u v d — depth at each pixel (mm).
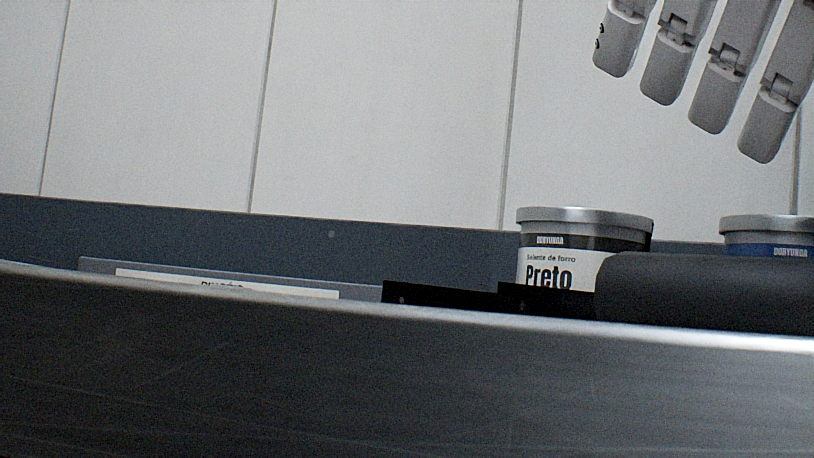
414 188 962
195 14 1069
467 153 953
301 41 1026
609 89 926
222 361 251
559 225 743
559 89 940
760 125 452
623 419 221
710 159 888
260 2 1048
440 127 966
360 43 1007
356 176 981
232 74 1042
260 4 1048
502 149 944
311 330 246
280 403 244
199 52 1058
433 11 991
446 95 970
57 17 1121
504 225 930
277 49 1032
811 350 213
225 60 1047
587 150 921
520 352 230
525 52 956
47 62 1113
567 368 227
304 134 1006
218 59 1050
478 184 945
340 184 984
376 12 1008
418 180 962
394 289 554
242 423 246
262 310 251
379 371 239
